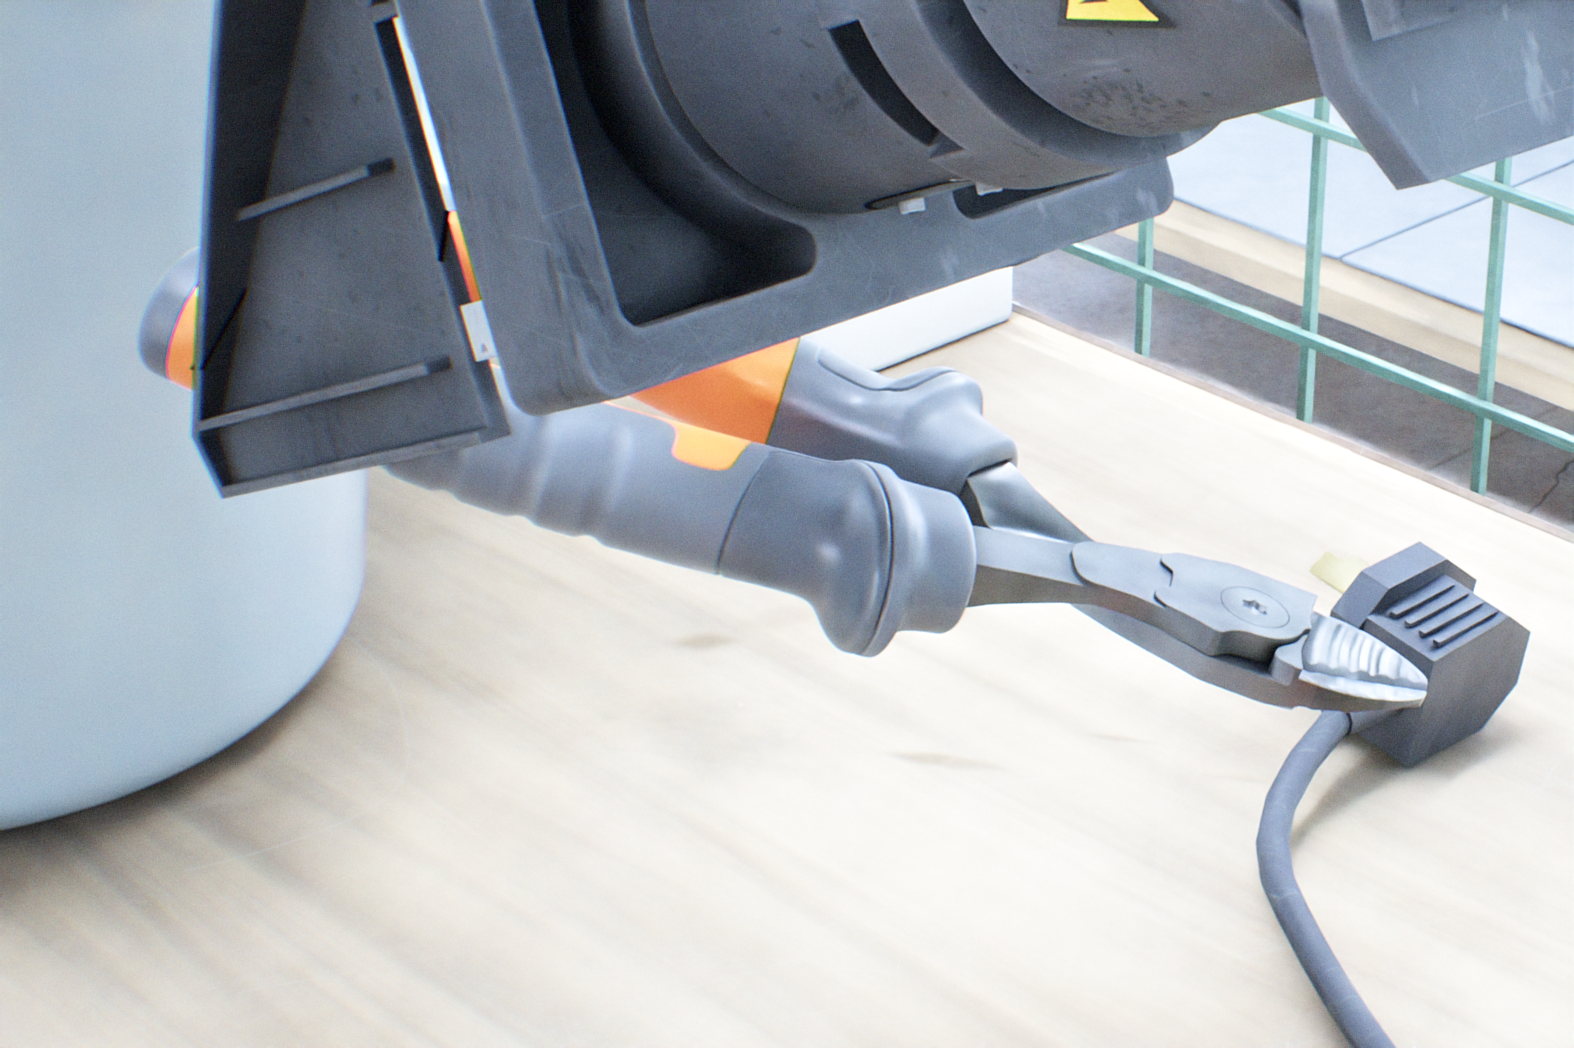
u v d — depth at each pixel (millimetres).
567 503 503
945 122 413
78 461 687
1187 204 2580
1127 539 877
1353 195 2602
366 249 464
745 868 736
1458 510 901
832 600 512
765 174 443
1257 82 392
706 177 445
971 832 754
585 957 703
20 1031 664
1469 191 2622
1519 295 2454
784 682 805
